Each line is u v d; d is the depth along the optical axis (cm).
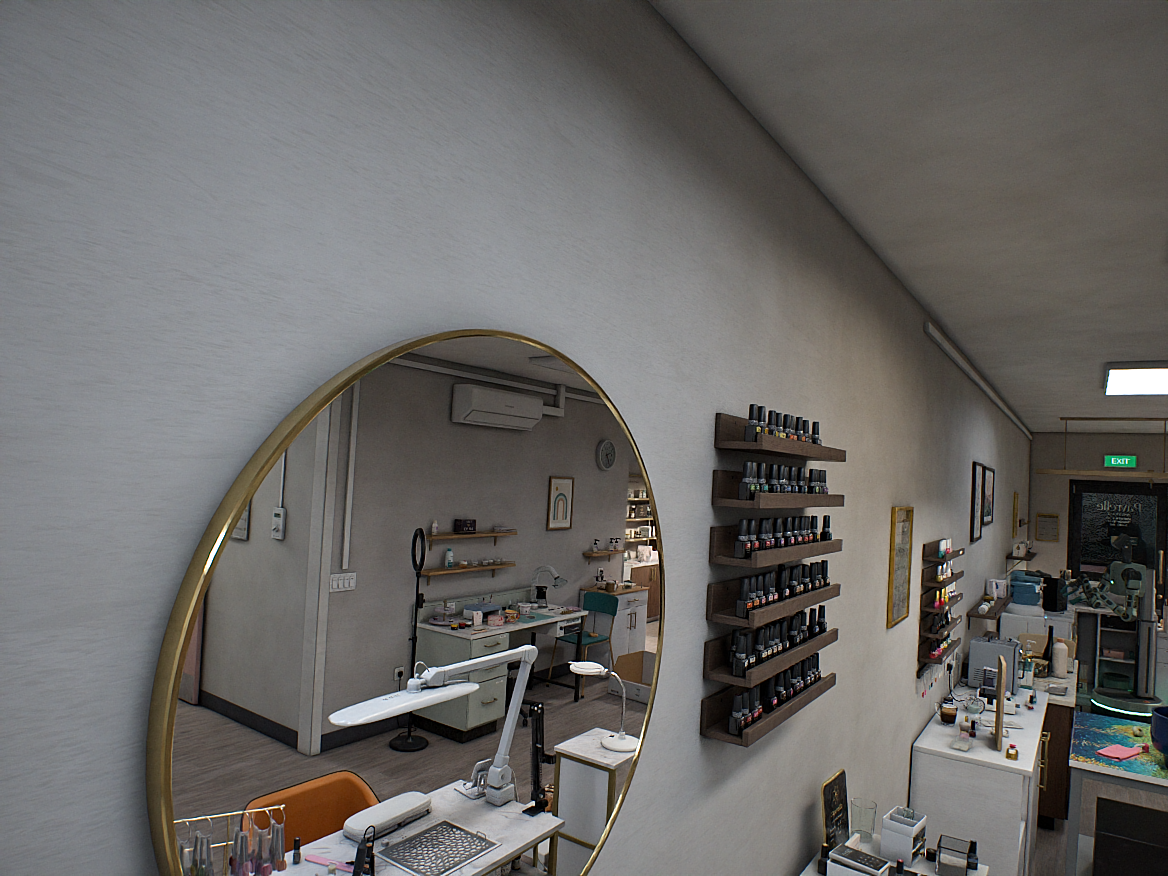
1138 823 302.4
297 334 69.3
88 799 54.8
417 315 81.5
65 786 53.5
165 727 57.0
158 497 59.1
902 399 283.7
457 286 86.4
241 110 64.0
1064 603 648.3
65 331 53.2
